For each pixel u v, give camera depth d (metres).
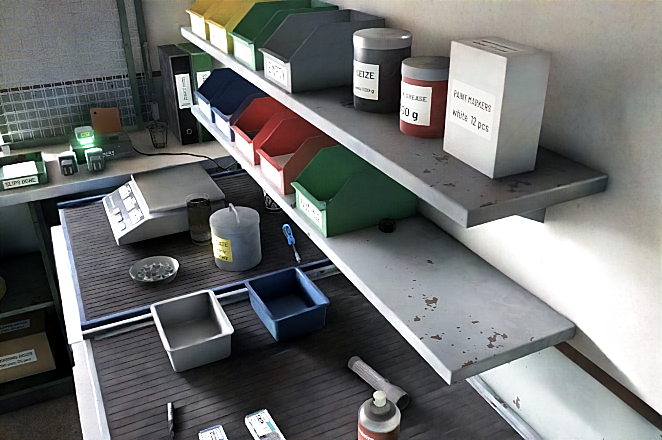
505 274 1.061
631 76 0.750
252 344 1.317
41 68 2.398
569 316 0.939
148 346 1.316
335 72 1.206
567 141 0.867
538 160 0.858
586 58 0.806
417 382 1.205
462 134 0.844
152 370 1.247
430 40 1.114
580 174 0.811
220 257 1.578
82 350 1.514
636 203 0.783
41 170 2.260
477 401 1.157
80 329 1.452
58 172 2.248
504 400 1.145
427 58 0.951
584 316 0.910
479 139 0.810
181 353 1.216
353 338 1.331
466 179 0.802
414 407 1.145
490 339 0.896
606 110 0.795
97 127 2.460
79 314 1.431
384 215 1.220
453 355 0.866
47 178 2.199
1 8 2.237
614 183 0.808
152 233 1.714
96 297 1.484
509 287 1.017
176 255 1.661
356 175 1.149
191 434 1.092
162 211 1.729
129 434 1.095
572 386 0.967
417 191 0.812
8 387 2.475
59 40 2.399
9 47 2.333
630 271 0.815
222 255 1.570
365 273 1.063
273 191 1.381
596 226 0.852
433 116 0.925
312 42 1.158
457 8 1.025
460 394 1.174
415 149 0.903
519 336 0.902
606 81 0.785
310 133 1.487
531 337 0.899
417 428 1.099
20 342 2.455
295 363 1.261
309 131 1.483
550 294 0.968
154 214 1.712
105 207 1.869
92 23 2.411
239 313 1.419
